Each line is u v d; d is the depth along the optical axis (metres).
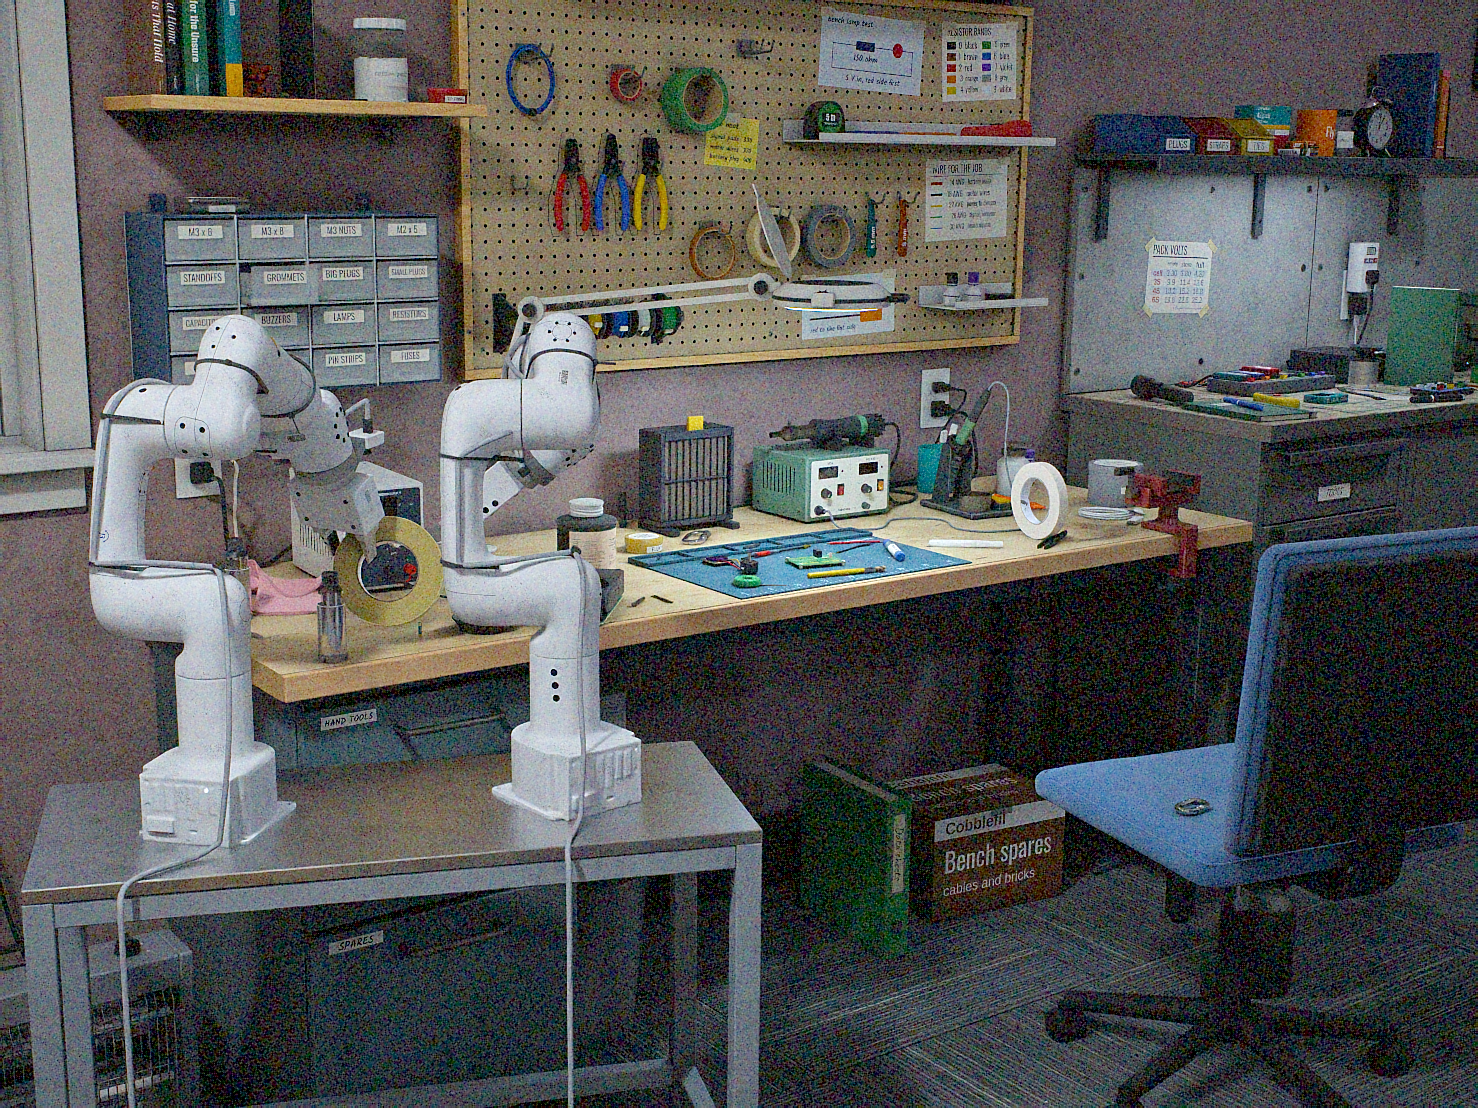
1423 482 3.759
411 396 2.962
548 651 2.097
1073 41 3.675
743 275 3.274
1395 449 3.625
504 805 2.129
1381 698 2.444
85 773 2.757
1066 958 3.265
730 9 3.160
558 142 3.010
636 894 2.898
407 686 2.397
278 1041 2.486
